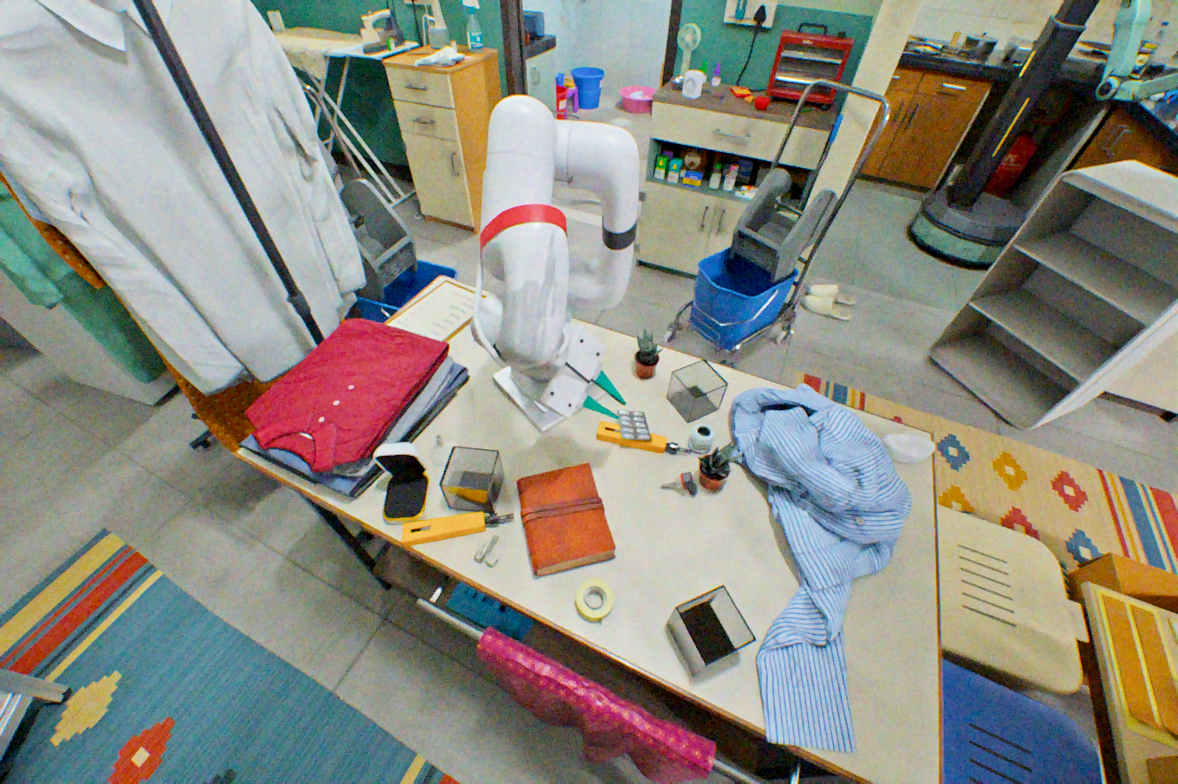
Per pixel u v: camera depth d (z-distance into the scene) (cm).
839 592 65.7
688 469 82.3
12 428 176.2
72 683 119.2
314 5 263.6
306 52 230.7
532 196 50.5
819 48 175.1
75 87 62.8
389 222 169.2
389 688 122.0
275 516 154.3
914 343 218.8
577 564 69.5
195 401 105.4
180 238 79.9
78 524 150.2
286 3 270.2
